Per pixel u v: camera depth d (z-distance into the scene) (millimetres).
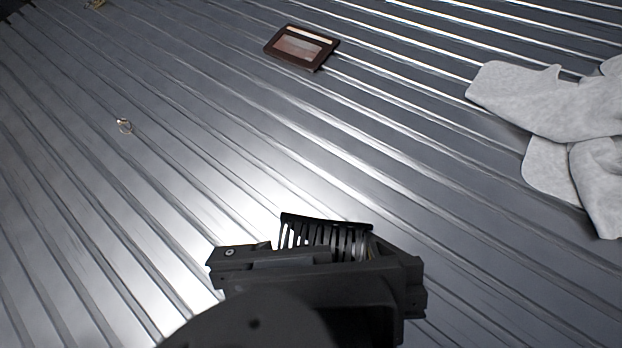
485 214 215
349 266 126
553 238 206
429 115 267
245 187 275
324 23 350
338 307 108
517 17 299
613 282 182
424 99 272
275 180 260
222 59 353
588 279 185
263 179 263
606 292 180
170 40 390
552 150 227
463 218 216
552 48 277
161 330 217
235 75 335
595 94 196
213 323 57
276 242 233
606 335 171
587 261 199
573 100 203
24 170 323
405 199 231
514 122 238
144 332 218
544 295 185
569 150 222
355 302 109
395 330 113
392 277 123
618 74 229
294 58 320
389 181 249
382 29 327
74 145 328
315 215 238
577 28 279
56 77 397
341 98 294
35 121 360
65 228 276
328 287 119
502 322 183
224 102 317
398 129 272
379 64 303
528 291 188
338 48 325
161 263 242
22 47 452
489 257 201
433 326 189
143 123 324
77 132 337
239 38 366
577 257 192
